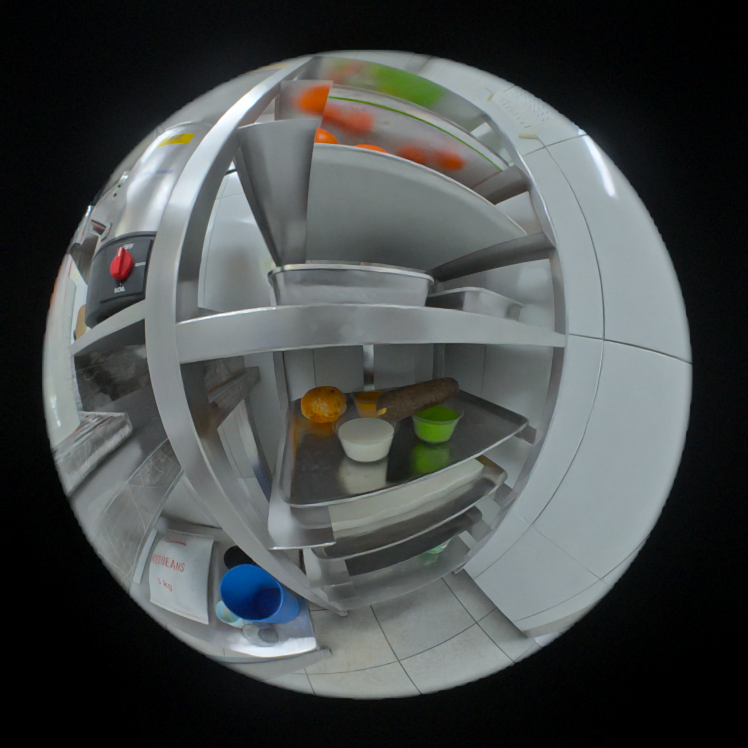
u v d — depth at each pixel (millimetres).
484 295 192
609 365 119
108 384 102
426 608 258
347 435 227
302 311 72
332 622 213
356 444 207
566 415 210
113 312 63
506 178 141
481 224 179
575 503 139
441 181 120
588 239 92
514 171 113
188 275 56
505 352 359
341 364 490
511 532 276
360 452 212
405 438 278
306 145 63
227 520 76
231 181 244
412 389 242
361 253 338
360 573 224
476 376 459
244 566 220
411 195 147
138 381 201
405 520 265
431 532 344
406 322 87
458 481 321
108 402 98
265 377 433
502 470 300
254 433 391
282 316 70
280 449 250
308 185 120
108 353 102
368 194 149
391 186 133
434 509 281
